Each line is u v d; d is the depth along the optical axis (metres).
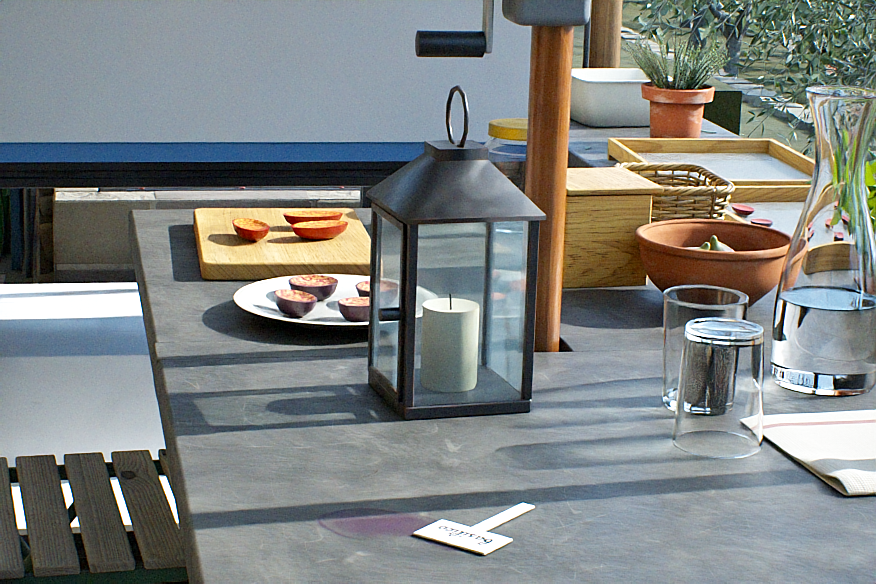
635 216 2.185
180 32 2.743
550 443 1.649
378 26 2.792
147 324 2.032
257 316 2.025
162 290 2.119
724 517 1.488
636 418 1.724
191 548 1.403
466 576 1.359
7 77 2.714
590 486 1.547
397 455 1.606
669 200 2.581
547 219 1.908
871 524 1.483
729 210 3.604
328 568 1.365
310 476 1.550
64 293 4.243
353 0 2.777
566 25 1.860
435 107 2.834
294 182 2.839
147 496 2.305
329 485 1.531
